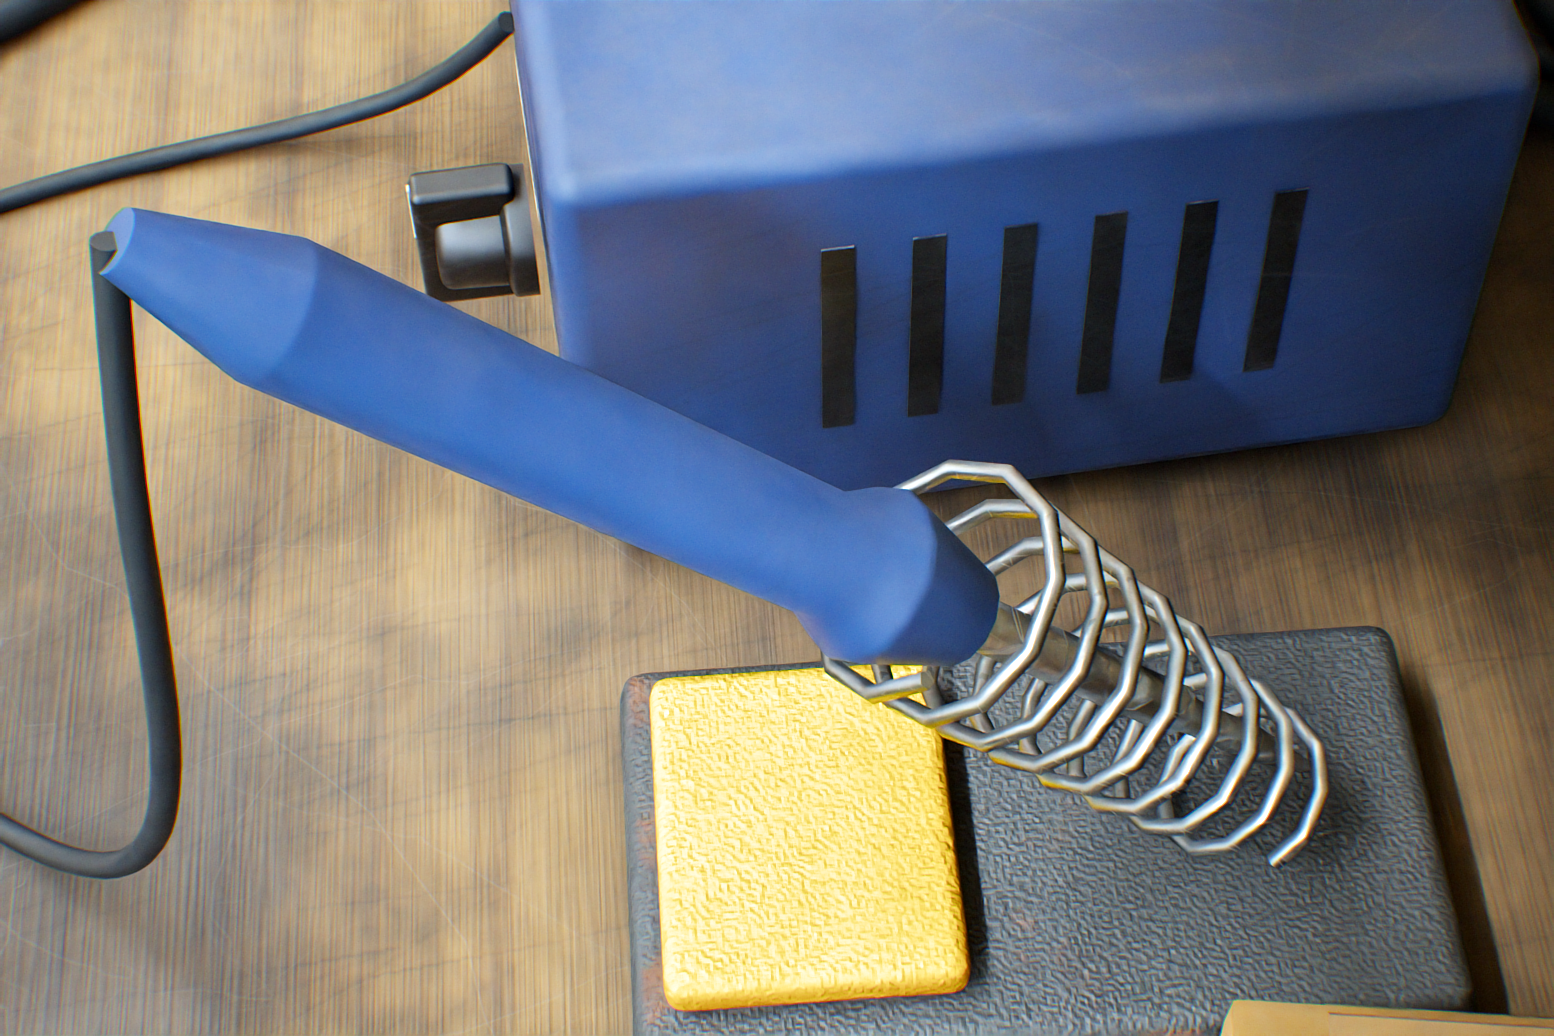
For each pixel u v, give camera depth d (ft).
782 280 1.409
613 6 1.409
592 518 1.128
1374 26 1.392
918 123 1.358
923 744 1.425
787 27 1.398
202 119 1.801
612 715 1.531
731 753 1.424
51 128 1.799
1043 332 1.474
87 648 1.563
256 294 1.018
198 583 1.587
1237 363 1.520
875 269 1.413
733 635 1.561
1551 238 1.724
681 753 1.424
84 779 1.513
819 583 1.183
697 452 1.137
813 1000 1.361
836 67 1.381
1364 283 1.482
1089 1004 1.368
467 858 1.481
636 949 1.394
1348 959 1.380
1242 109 1.368
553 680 1.545
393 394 1.054
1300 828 1.380
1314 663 1.482
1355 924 1.391
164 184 1.768
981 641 1.238
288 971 1.443
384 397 1.053
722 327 1.430
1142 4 1.404
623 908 1.462
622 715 1.480
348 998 1.434
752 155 1.350
